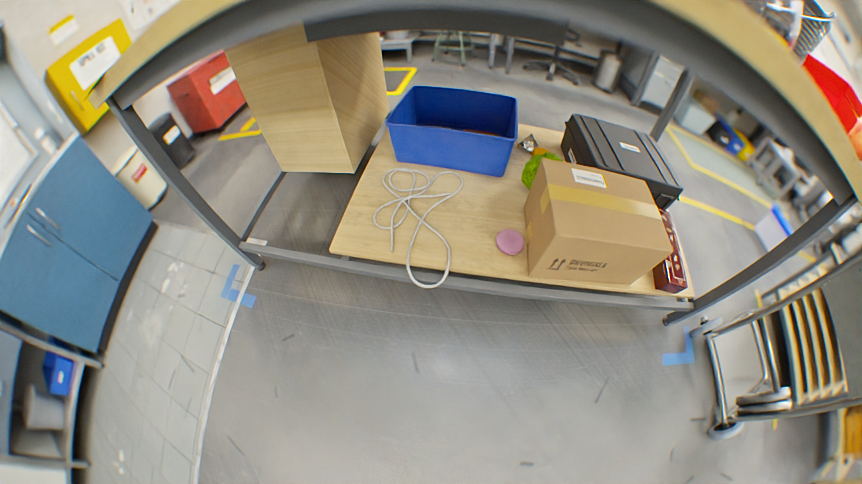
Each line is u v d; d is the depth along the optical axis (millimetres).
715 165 1323
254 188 1138
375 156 903
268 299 826
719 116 1616
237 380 662
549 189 537
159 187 1152
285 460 539
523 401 652
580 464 524
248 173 1210
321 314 803
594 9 129
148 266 897
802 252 827
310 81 570
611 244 471
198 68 1053
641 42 136
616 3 116
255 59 492
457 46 2196
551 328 766
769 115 105
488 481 529
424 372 710
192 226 1028
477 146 737
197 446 499
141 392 549
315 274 880
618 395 625
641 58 1417
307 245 945
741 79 102
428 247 698
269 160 1254
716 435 396
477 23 342
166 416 528
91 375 489
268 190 868
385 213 761
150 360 638
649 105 1600
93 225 539
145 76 184
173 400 572
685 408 545
